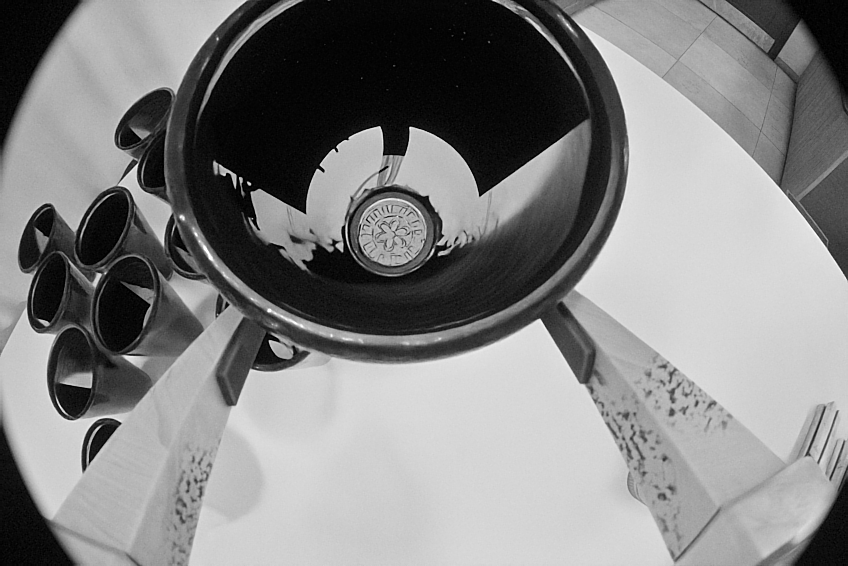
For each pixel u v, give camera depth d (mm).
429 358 69
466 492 371
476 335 69
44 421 367
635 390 59
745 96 1618
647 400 56
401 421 395
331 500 366
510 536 354
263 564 337
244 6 71
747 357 410
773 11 1516
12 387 378
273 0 76
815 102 1201
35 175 341
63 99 321
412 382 408
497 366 413
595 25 1716
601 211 74
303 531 353
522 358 416
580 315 82
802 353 408
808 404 382
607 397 68
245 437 385
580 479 373
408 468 379
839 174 832
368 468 379
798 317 426
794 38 1516
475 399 402
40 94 275
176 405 55
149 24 360
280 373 409
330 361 414
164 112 420
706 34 1813
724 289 441
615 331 76
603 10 1782
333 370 411
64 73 300
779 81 1739
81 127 378
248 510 358
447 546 351
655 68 1618
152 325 290
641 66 577
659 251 457
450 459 382
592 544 347
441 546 351
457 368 413
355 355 67
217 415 64
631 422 59
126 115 377
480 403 401
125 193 333
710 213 478
